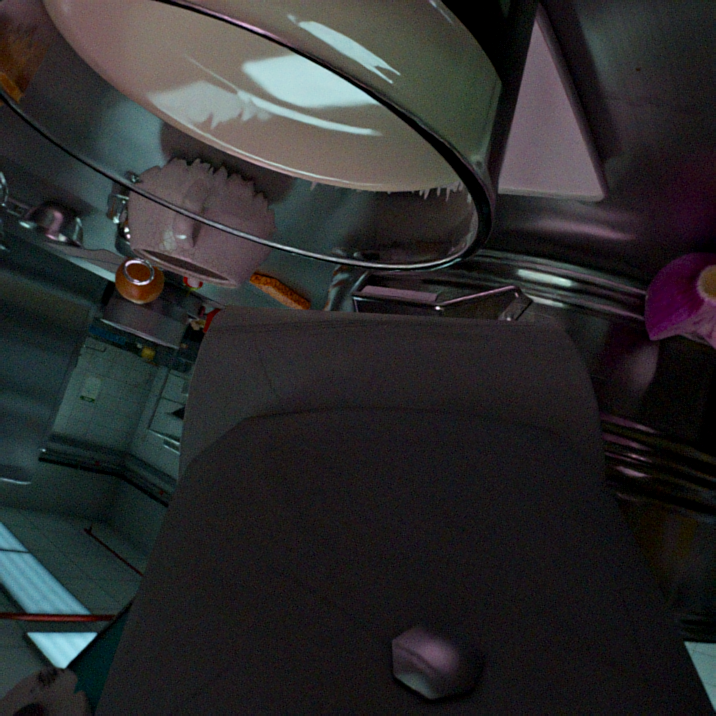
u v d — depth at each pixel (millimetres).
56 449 6781
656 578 366
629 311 402
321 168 106
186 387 4245
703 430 386
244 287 1025
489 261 440
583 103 252
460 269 455
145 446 7459
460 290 449
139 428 7636
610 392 391
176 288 1304
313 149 99
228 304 1315
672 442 380
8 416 2660
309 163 106
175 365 7289
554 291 417
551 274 418
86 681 56
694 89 214
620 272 419
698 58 198
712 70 200
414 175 96
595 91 240
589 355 399
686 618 365
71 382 6849
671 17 185
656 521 373
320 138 94
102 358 7144
